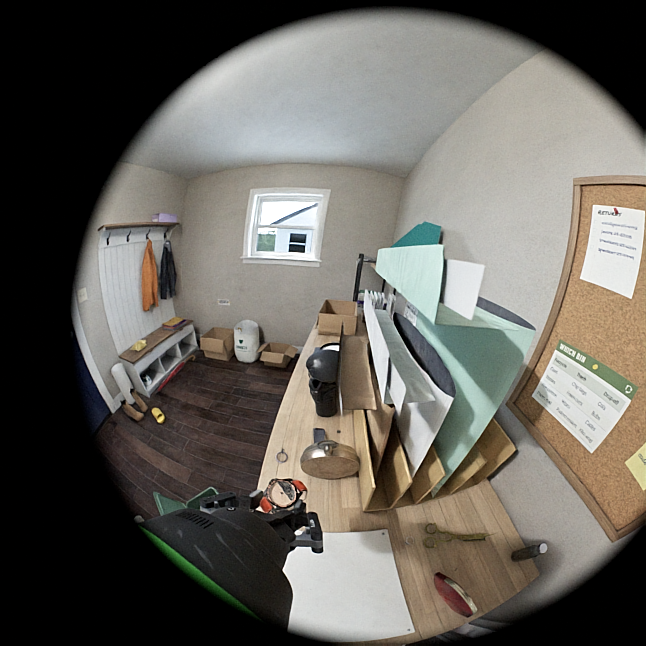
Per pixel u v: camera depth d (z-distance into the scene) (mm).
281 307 2032
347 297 2169
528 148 282
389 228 1934
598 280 194
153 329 1011
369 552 187
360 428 369
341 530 228
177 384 1070
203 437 812
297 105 507
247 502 100
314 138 945
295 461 361
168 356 1233
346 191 1661
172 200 840
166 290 1138
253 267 1754
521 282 406
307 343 936
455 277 110
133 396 498
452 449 275
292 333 2195
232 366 1685
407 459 290
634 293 122
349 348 375
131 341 647
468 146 565
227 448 855
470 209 618
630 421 101
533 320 366
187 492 377
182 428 749
